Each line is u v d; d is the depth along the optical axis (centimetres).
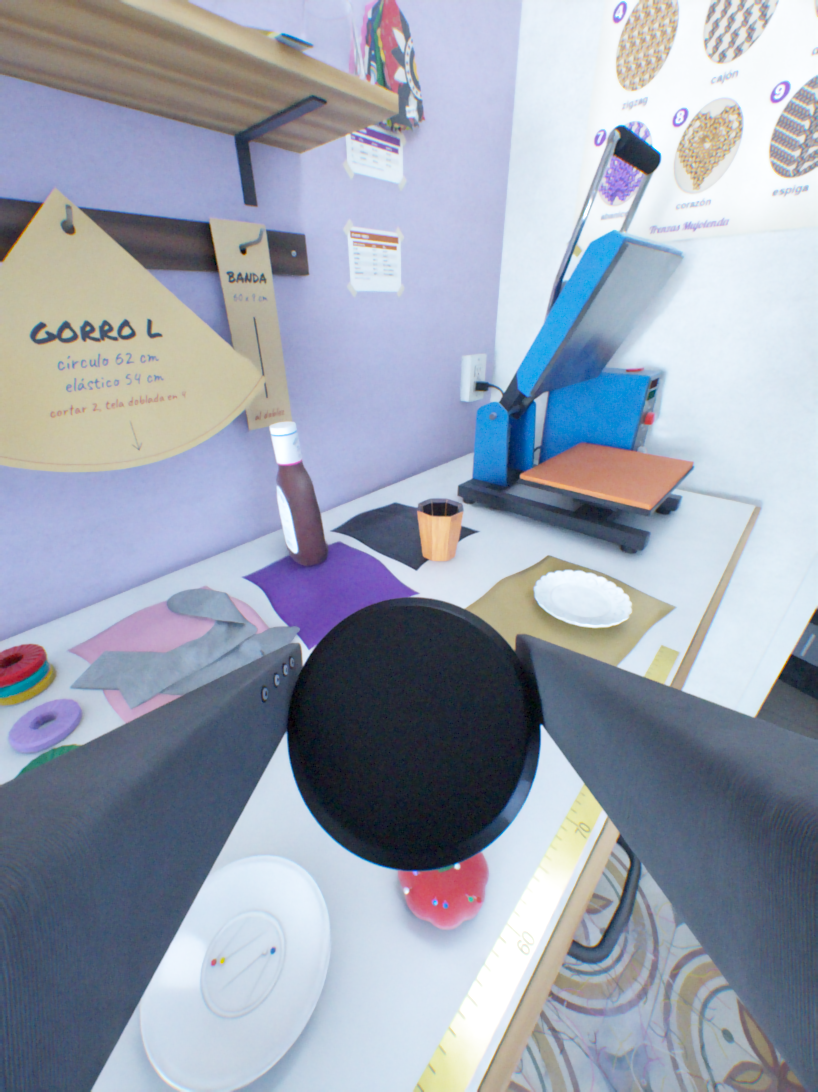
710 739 5.4
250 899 32.0
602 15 86.5
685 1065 81.6
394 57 75.3
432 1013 27.2
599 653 55.0
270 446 83.1
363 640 11.8
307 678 11.5
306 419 87.2
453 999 27.7
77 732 46.2
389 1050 25.9
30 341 48.5
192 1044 25.4
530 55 96.6
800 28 71.2
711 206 85.9
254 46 43.0
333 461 95.9
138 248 57.2
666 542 80.4
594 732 8.0
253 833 36.9
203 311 67.0
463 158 95.9
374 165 80.4
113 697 50.3
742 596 107.6
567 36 91.2
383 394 100.6
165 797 5.5
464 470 118.6
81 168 52.2
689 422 101.7
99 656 56.1
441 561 76.0
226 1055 25.0
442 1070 25.2
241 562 77.1
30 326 48.1
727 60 77.6
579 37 90.0
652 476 80.7
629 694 7.3
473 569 73.5
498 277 118.5
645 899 104.5
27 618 62.7
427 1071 25.1
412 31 77.7
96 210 53.0
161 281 61.8
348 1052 25.9
